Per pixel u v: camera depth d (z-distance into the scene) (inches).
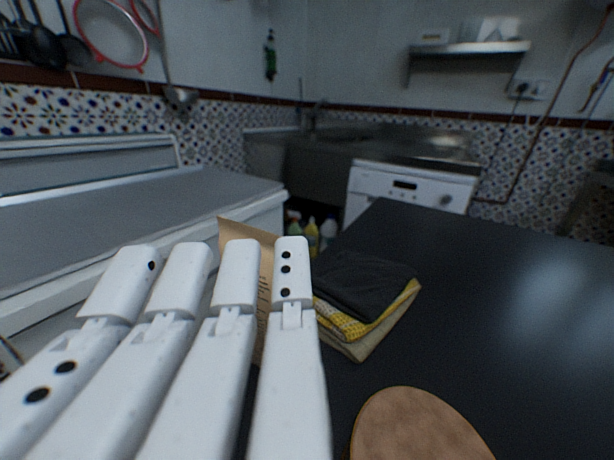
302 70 63.74
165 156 31.84
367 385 9.39
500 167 53.16
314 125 68.56
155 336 2.62
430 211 27.44
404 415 6.35
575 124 45.03
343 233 20.97
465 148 53.03
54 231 17.02
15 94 23.25
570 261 19.30
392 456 5.57
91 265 14.09
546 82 43.83
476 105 50.91
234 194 26.53
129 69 30.85
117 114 30.78
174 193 25.52
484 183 55.75
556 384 9.95
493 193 55.71
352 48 57.38
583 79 42.65
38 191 22.03
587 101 42.38
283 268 3.23
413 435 5.97
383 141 56.32
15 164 20.74
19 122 23.91
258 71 50.38
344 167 42.94
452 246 20.20
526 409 9.00
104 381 2.05
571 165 47.72
